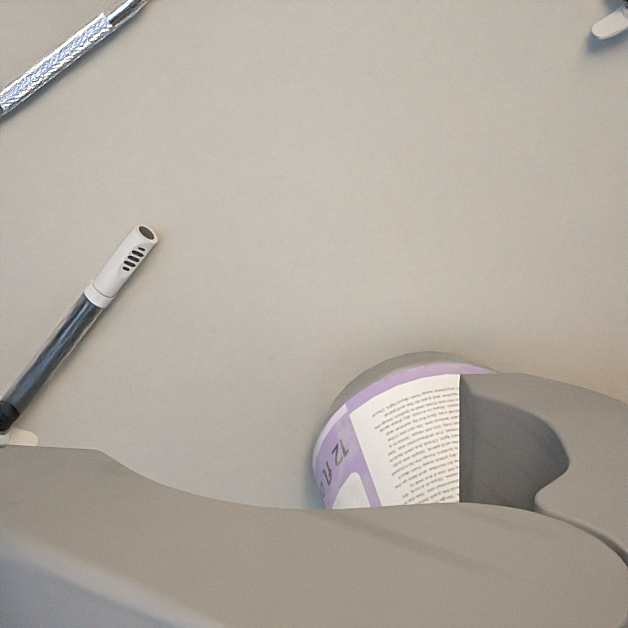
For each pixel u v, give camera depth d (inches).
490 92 14.56
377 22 13.66
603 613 6.50
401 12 13.65
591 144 15.36
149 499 7.84
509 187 15.49
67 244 14.55
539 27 14.16
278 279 15.57
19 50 12.94
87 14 12.86
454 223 15.64
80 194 14.17
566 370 17.75
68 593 7.17
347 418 16.33
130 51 13.22
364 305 16.15
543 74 14.57
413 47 13.96
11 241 14.35
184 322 15.66
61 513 7.79
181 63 13.44
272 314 15.90
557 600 6.62
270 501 18.06
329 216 15.14
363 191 15.03
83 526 7.56
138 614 6.83
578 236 16.24
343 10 13.48
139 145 13.95
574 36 14.34
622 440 8.34
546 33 14.23
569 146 15.30
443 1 13.68
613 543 7.18
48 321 15.17
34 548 7.41
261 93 13.89
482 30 14.02
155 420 16.58
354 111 14.30
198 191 14.50
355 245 15.51
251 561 7.08
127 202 14.38
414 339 16.72
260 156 14.39
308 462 17.74
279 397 16.82
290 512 7.58
